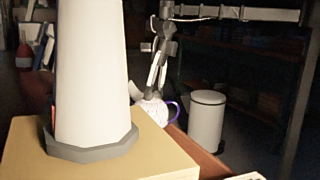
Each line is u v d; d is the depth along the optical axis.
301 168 1.806
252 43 2.111
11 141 0.394
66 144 0.358
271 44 2.025
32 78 0.953
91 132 0.353
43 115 0.492
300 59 1.682
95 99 0.346
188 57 6.051
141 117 0.507
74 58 0.332
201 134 1.871
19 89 1.420
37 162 0.345
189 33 2.916
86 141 0.352
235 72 4.730
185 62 5.424
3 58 2.190
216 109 1.812
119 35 0.359
